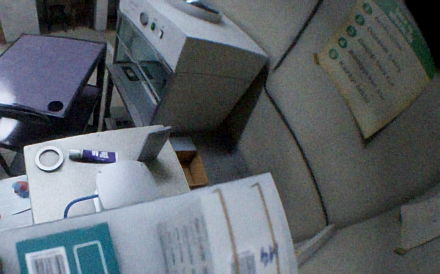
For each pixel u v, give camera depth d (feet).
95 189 1.869
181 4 1.792
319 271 0.847
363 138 0.747
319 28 0.733
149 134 1.492
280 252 0.435
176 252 0.675
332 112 1.106
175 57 1.969
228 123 3.265
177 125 3.289
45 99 2.897
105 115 5.676
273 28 1.414
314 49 0.977
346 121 0.935
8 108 2.891
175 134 3.495
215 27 1.790
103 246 0.721
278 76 1.765
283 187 2.280
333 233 1.274
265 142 2.479
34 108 2.767
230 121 3.192
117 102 7.210
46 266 0.701
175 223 0.666
